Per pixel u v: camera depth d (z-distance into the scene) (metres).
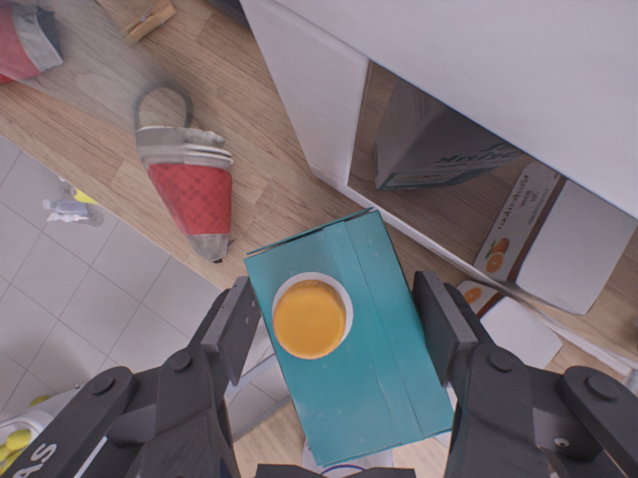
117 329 1.278
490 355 0.063
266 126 0.295
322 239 0.098
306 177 0.291
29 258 1.315
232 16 0.283
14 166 1.320
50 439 0.055
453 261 0.241
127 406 0.065
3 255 1.327
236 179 0.298
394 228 0.283
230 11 0.277
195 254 0.302
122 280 1.275
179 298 1.250
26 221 1.316
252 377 1.081
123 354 1.275
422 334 0.095
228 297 0.094
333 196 0.289
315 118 0.119
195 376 0.066
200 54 0.301
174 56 0.303
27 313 1.318
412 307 0.095
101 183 0.312
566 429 0.057
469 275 0.259
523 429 0.050
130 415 0.064
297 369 0.099
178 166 0.214
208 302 1.239
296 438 0.569
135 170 0.308
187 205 0.224
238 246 0.298
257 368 1.079
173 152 0.212
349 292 0.096
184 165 0.216
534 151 0.057
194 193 0.224
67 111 0.315
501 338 0.207
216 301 0.099
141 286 1.267
